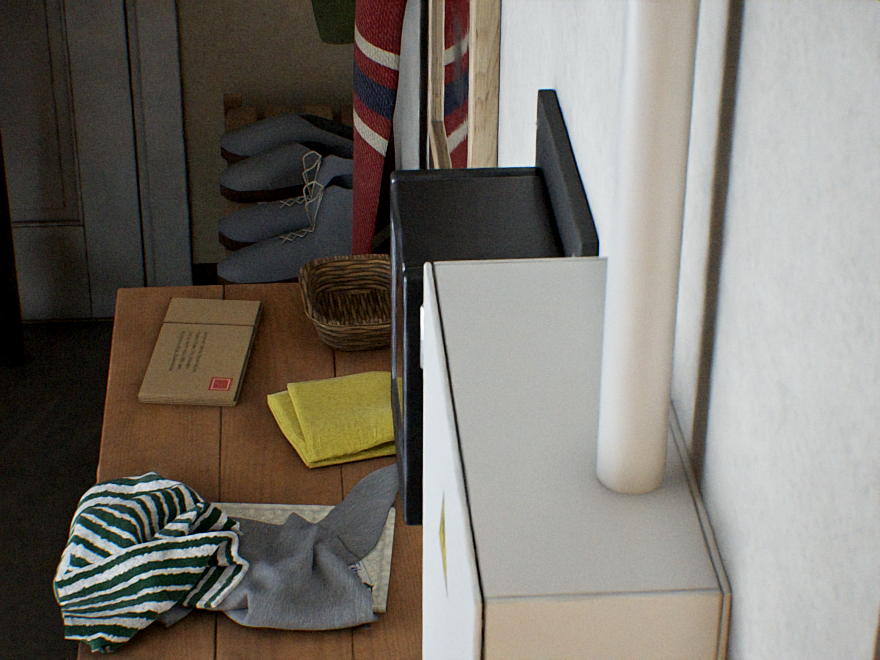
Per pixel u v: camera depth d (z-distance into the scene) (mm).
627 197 890
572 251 1289
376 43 2677
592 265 1148
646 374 931
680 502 960
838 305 712
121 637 2051
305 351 2542
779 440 806
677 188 888
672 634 912
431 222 1360
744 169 851
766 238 816
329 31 3479
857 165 682
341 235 3344
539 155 1442
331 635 2084
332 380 2443
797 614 786
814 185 739
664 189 885
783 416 798
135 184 4107
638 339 922
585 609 901
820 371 739
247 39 3969
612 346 930
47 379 4072
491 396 1035
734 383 885
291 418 2385
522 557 923
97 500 2257
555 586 906
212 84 4011
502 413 1022
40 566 3567
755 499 851
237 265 3347
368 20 2670
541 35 1508
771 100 800
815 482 752
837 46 702
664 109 865
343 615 2085
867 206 672
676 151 877
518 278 1135
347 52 3999
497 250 1328
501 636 905
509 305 1111
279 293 2662
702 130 935
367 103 2733
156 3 3906
